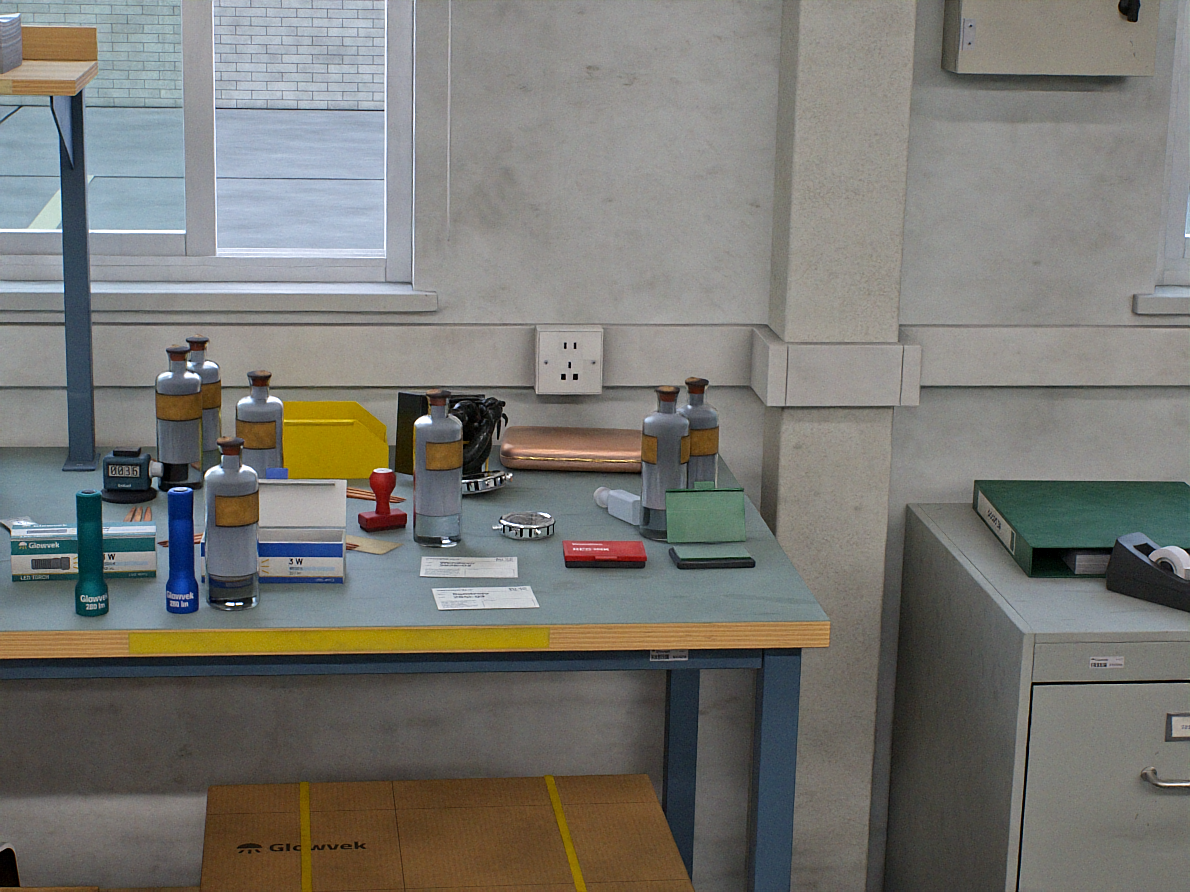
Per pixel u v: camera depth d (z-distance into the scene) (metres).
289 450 2.870
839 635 3.091
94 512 2.318
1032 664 2.631
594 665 2.419
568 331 3.009
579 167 3.018
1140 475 3.212
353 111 15.474
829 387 2.979
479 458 2.866
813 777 3.138
